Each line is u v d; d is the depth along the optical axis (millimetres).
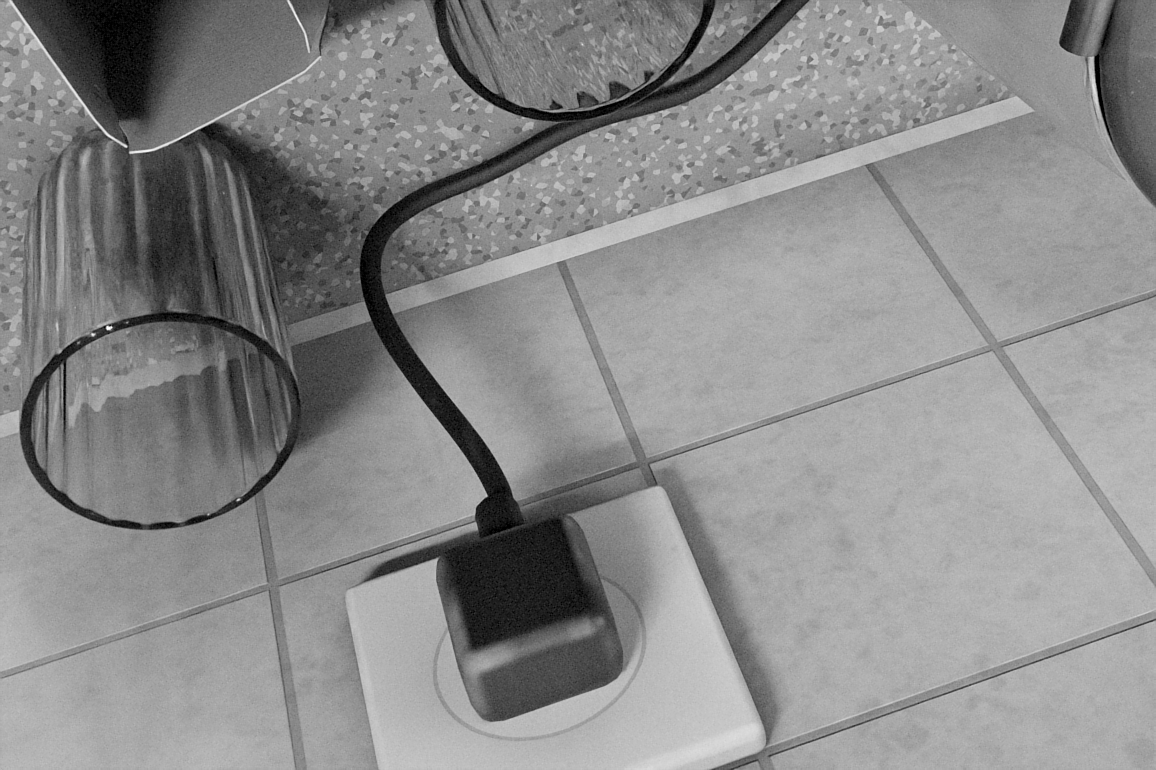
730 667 441
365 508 519
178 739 465
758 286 565
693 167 595
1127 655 435
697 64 576
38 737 474
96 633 499
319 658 478
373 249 550
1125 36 335
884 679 442
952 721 429
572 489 510
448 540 503
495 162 570
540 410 538
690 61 575
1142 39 335
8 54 518
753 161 599
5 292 554
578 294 577
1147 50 336
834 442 507
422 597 476
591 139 580
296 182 561
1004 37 376
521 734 436
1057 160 588
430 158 568
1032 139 599
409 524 511
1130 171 353
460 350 566
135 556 520
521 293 583
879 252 568
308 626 488
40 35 444
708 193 600
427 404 509
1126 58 337
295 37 472
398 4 540
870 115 602
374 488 525
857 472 497
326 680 472
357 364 569
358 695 466
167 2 516
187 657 486
